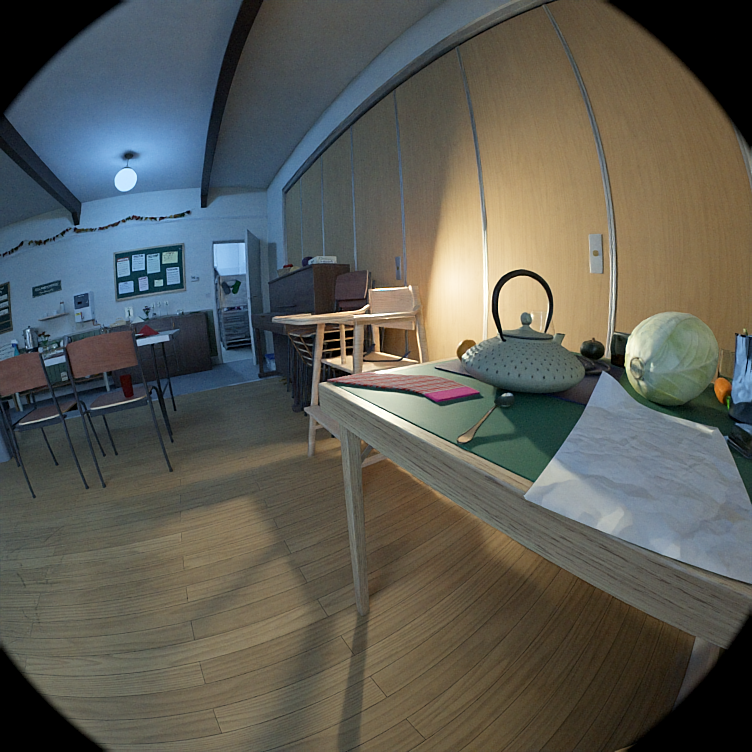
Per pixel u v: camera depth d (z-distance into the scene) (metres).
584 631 0.452
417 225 1.607
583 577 0.137
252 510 1.118
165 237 3.417
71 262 2.608
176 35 0.680
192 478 1.318
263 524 1.037
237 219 3.972
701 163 0.307
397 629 0.605
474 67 0.877
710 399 0.281
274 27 0.902
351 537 0.567
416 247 1.661
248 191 3.924
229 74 1.187
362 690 0.429
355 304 1.931
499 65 0.768
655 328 0.280
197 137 2.132
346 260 2.395
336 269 2.153
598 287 0.843
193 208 3.527
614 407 0.296
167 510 1.048
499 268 1.221
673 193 0.461
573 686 0.310
